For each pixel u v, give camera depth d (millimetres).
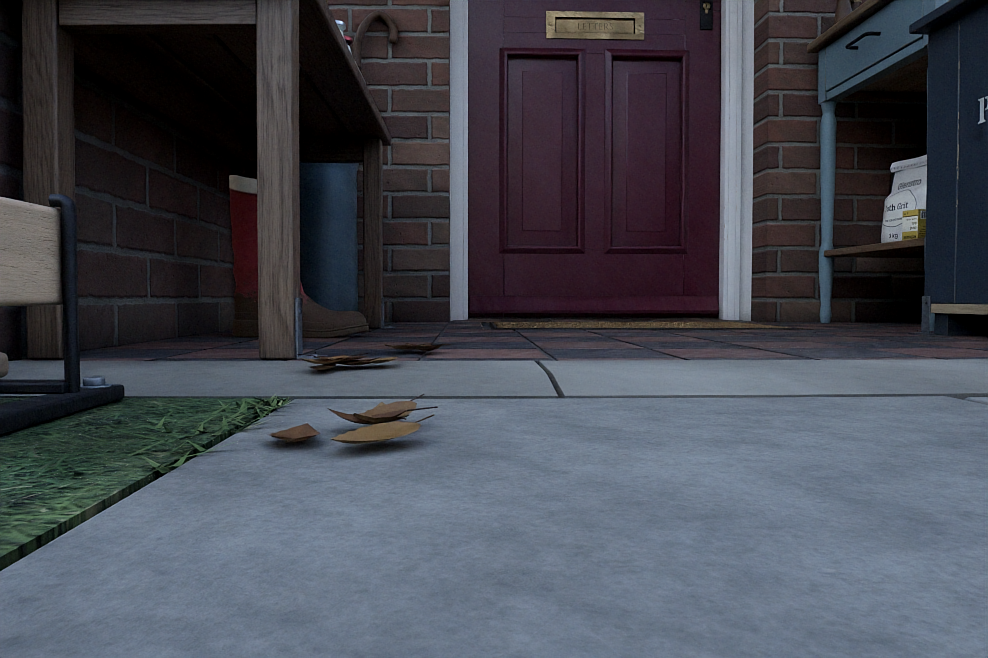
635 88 2301
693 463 349
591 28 2286
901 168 1929
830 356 863
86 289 979
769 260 2077
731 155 2266
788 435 419
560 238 2321
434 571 211
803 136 2064
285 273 802
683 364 758
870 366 735
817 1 2048
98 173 1010
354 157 1603
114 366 727
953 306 1313
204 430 437
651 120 2307
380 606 187
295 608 185
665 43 2294
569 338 1241
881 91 1953
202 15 792
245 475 324
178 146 1293
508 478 320
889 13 1651
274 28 790
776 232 2074
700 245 2324
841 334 1378
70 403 485
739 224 2276
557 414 496
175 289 1282
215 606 186
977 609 182
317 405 535
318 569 212
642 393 593
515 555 224
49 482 312
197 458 358
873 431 430
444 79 2029
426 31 2022
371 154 1598
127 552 225
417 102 2030
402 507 276
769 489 301
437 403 547
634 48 2292
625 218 2321
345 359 702
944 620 176
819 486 305
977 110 1244
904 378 652
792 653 161
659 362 782
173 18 792
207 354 884
